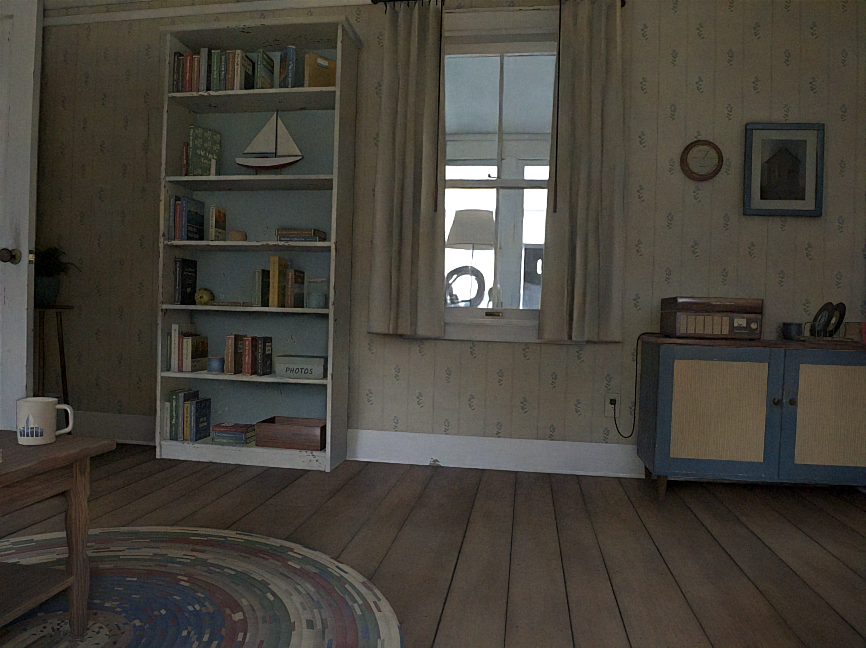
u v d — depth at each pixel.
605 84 2.945
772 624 1.551
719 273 2.966
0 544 1.887
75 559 1.370
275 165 3.097
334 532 2.158
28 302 2.406
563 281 2.924
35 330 3.529
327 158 3.230
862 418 2.463
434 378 3.186
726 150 2.947
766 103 2.913
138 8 3.385
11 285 2.410
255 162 3.106
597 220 2.892
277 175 2.987
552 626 1.533
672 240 2.995
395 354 3.214
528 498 2.642
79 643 1.354
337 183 2.944
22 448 1.286
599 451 3.059
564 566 1.914
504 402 3.136
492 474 3.032
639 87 3.000
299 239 3.043
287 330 3.285
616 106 2.870
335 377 3.023
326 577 1.769
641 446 2.886
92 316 3.470
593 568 1.904
